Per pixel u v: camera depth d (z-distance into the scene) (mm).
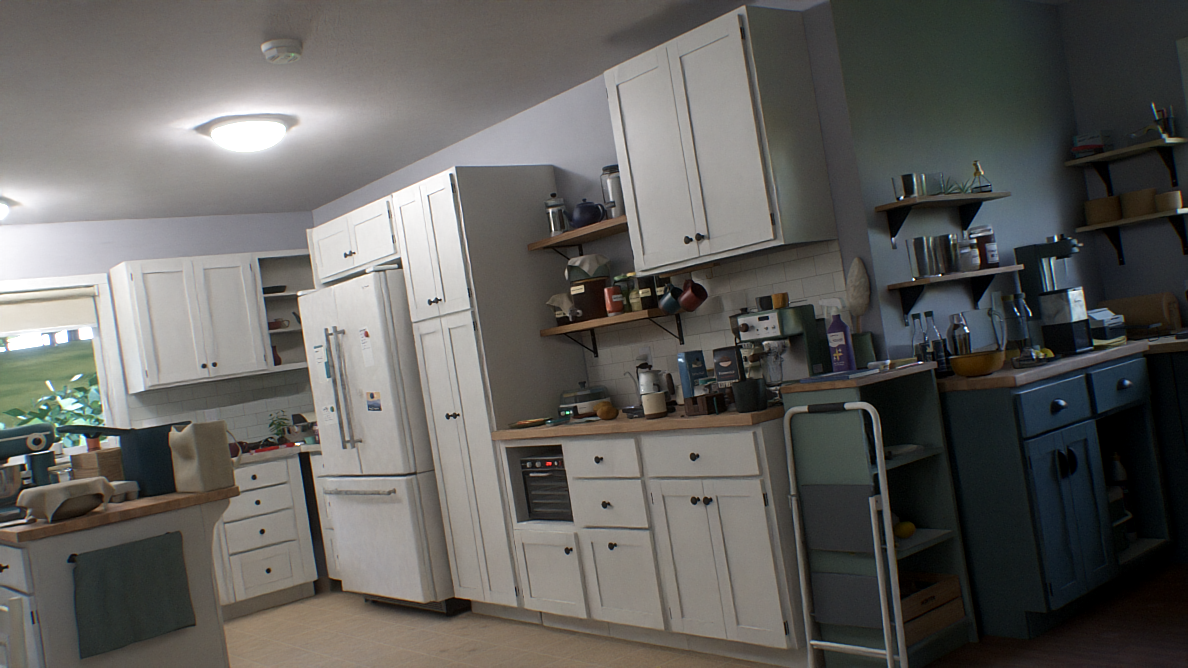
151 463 4213
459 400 5088
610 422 4274
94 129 4505
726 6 4194
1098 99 4906
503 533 4928
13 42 3374
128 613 3739
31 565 3634
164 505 3894
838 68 3934
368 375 5458
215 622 3984
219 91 4248
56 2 3115
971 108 4446
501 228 5051
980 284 4276
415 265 5272
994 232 4452
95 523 3744
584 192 5125
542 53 4439
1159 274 4789
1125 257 4894
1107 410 4016
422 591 5289
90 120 4364
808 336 3914
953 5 4447
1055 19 4980
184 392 6707
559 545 4587
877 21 4099
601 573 4398
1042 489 3635
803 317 3909
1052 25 4956
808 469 3647
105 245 6519
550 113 5254
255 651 5312
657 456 4040
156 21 3390
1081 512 3777
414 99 4848
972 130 4433
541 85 4960
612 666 4122
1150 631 3558
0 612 2224
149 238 6686
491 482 4956
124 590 3739
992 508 3715
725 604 3851
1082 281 4868
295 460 6487
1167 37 4652
